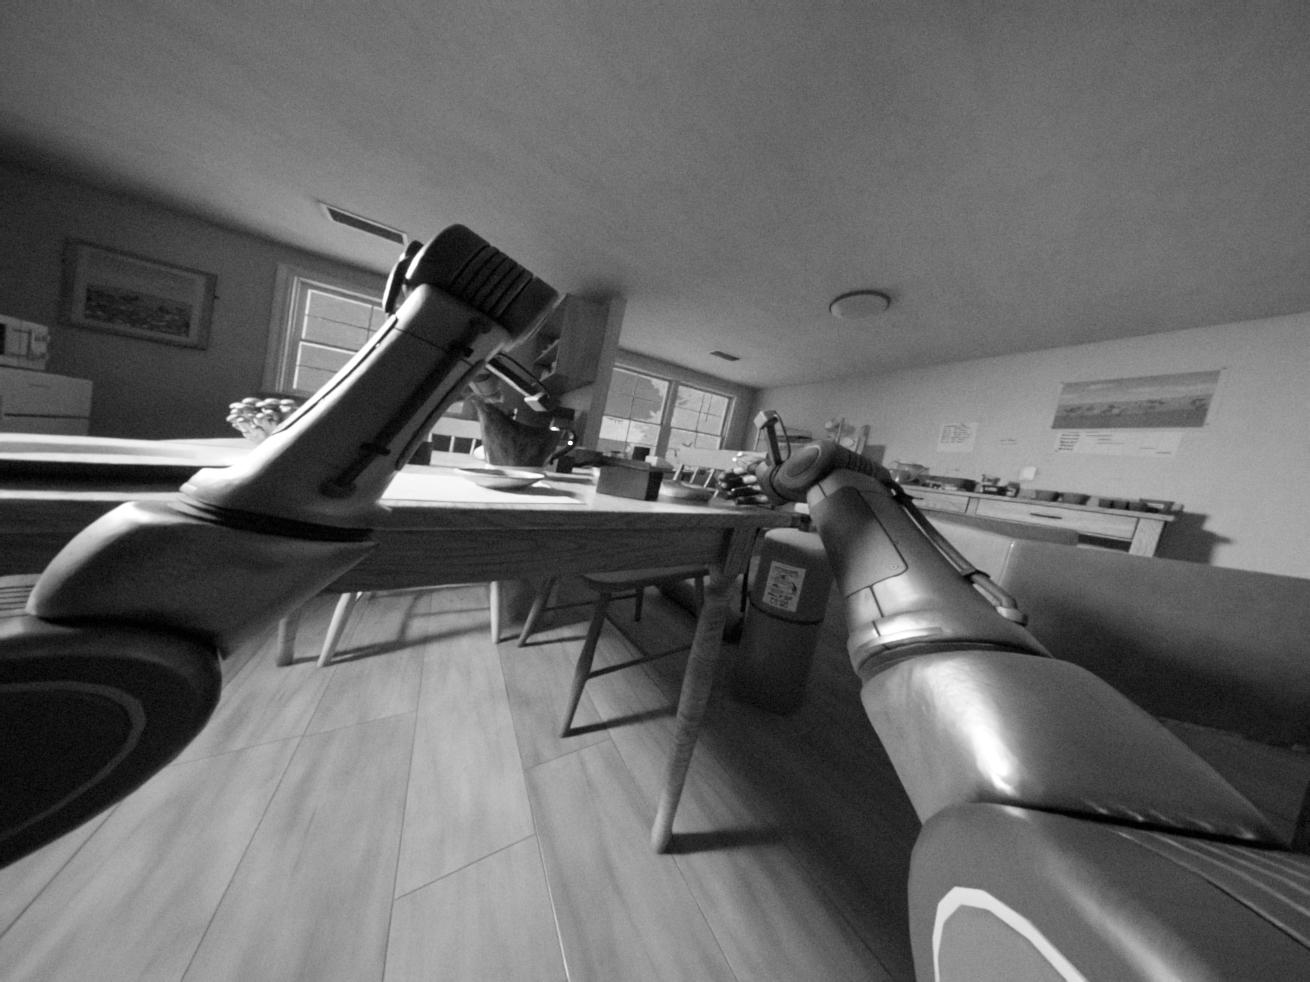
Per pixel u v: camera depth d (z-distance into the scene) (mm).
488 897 470
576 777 658
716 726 830
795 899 510
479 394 400
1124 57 744
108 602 123
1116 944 53
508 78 944
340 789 584
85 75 1093
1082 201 1102
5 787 103
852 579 198
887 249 1437
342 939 416
